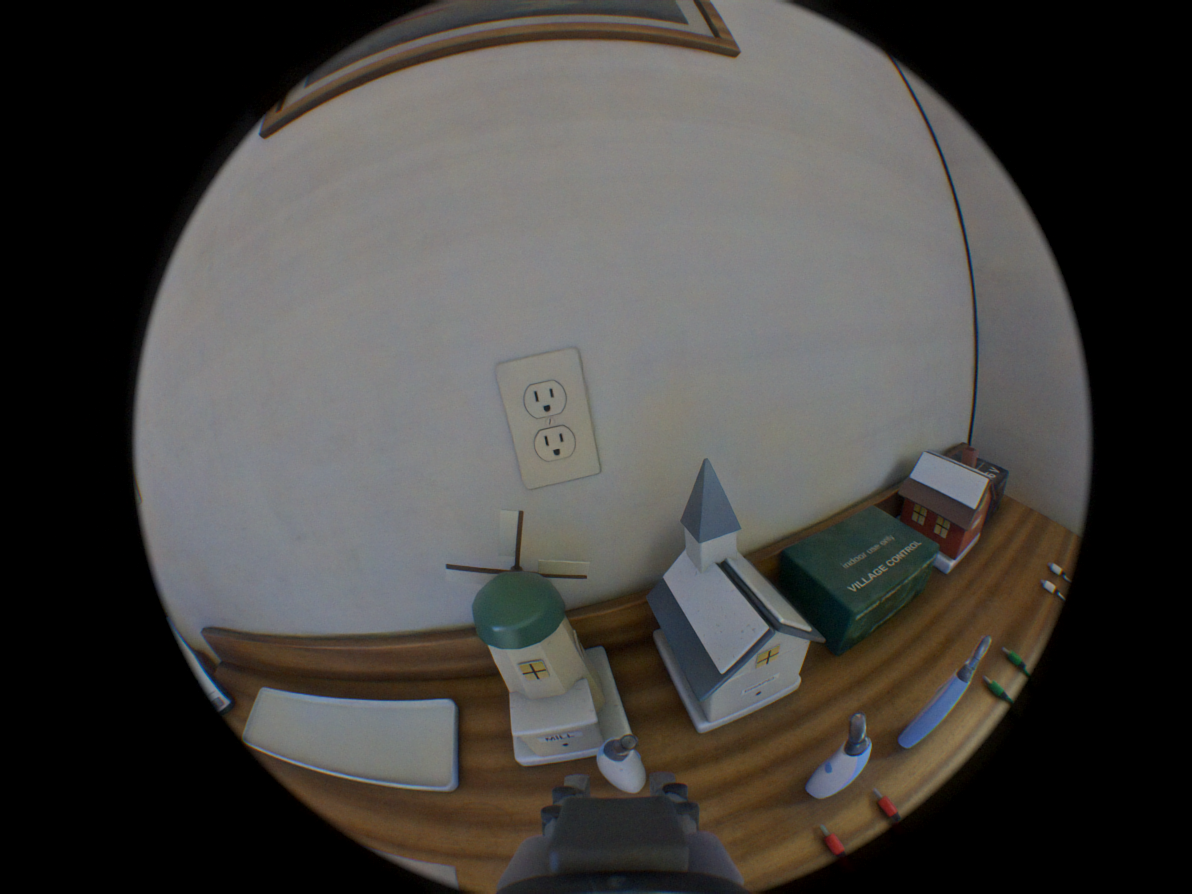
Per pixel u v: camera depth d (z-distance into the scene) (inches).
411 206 8.65
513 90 7.87
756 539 15.55
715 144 10.05
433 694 11.95
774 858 3.64
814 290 12.69
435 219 9.03
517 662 8.67
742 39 8.00
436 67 6.54
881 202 12.17
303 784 4.70
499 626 8.27
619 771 6.42
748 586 9.47
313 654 10.99
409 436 10.87
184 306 5.98
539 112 8.47
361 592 11.91
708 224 11.04
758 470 14.41
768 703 9.67
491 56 6.94
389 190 8.21
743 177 10.68
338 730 8.55
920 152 11.63
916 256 13.60
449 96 7.35
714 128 9.80
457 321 10.25
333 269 8.52
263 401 8.90
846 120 10.33
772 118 9.93
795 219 11.61
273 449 9.48
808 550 13.91
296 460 9.89
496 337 10.70
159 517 7.23
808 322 13.03
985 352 16.22
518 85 7.82
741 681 8.50
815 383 13.93
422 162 8.18
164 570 7.63
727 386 12.97
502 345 10.81
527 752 8.74
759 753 7.97
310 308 8.65
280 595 10.90
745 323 12.43
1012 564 9.51
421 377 10.45
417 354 10.22
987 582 9.80
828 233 12.08
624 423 12.47
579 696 9.11
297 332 8.73
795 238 11.85
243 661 9.92
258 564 10.24
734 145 10.17
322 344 9.17
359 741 8.35
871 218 12.31
